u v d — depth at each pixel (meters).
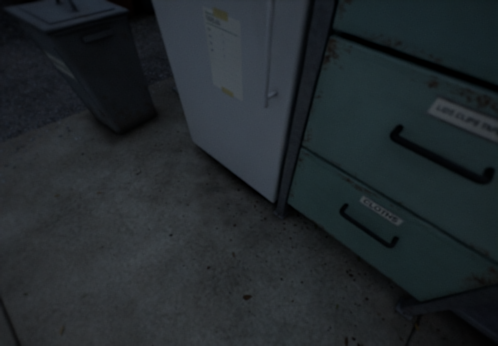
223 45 0.525
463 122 0.299
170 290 0.695
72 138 1.070
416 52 0.289
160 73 1.478
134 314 0.652
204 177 0.969
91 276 0.708
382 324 0.669
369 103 0.368
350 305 0.696
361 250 0.633
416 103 0.323
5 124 1.109
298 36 0.391
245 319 0.659
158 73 1.479
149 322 0.642
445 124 0.314
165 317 0.652
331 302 0.698
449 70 0.660
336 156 0.486
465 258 0.421
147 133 1.118
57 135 1.077
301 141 0.545
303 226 0.852
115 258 0.745
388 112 0.357
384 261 0.592
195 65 0.651
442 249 0.444
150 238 0.793
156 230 0.812
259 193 0.934
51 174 0.937
